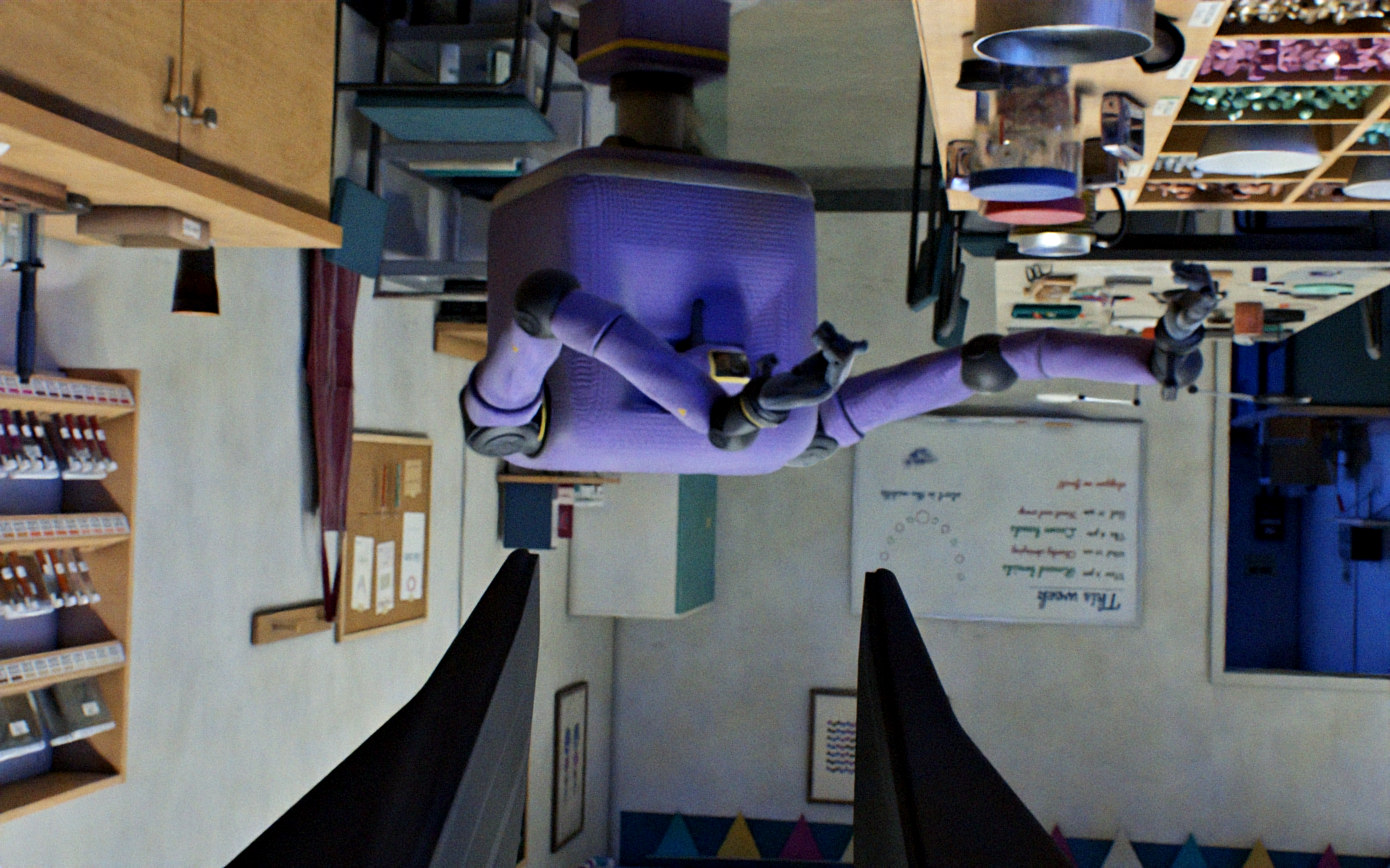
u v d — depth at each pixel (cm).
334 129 431.8
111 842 364.7
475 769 16.8
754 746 825.6
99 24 249.7
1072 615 803.5
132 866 373.9
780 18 524.1
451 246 551.1
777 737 824.0
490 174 504.6
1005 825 15.8
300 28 320.0
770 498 827.5
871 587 19.3
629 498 741.2
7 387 294.7
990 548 810.0
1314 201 257.3
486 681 17.6
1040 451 807.6
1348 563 1073.3
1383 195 234.8
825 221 827.0
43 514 332.5
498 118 437.0
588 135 544.8
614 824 834.9
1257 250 451.9
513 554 19.6
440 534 573.3
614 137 280.5
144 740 377.6
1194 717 795.3
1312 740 787.3
